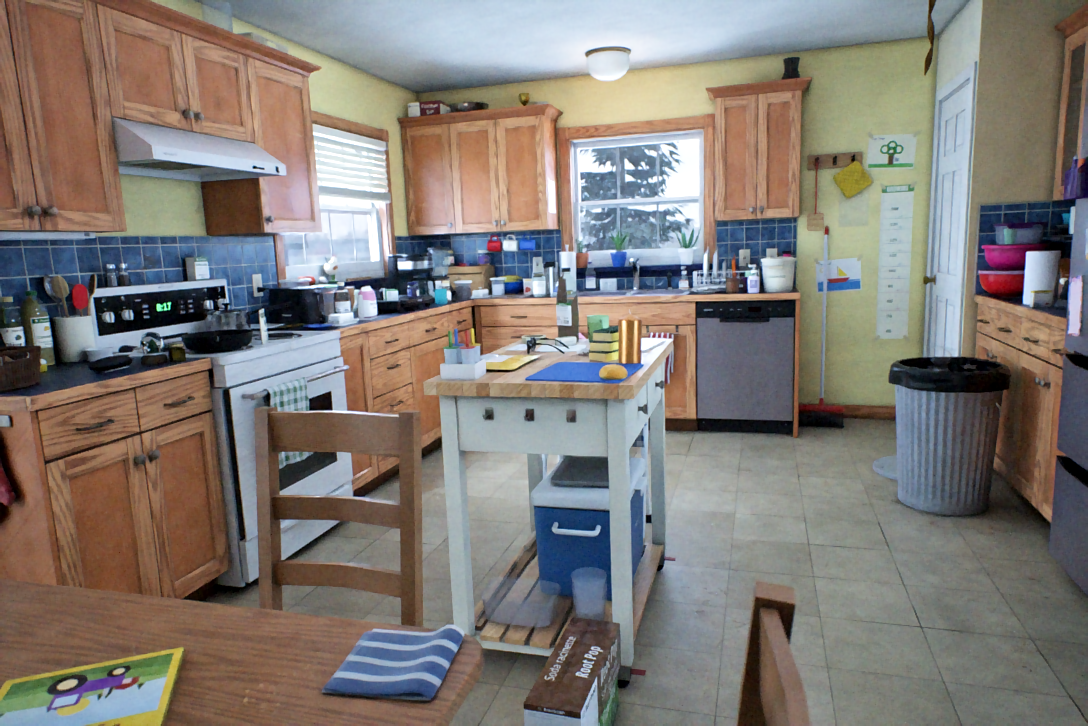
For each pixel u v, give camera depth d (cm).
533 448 206.5
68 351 267.0
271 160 324.0
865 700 202.7
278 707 86.0
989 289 367.5
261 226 339.6
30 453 205.0
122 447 231.5
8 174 226.1
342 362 338.1
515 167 515.5
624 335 220.1
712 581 275.7
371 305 387.7
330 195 438.8
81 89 249.8
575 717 162.8
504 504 366.7
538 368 222.6
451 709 85.6
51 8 239.0
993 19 367.0
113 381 226.3
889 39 461.2
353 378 363.2
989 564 281.1
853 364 503.6
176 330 319.3
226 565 276.9
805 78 449.6
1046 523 317.4
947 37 434.9
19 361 214.1
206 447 266.3
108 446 226.6
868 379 502.5
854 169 480.3
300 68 363.6
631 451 449.8
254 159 311.2
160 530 246.4
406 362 415.3
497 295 525.7
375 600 271.8
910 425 334.2
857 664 219.6
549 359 239.1
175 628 105.4
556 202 536.2
